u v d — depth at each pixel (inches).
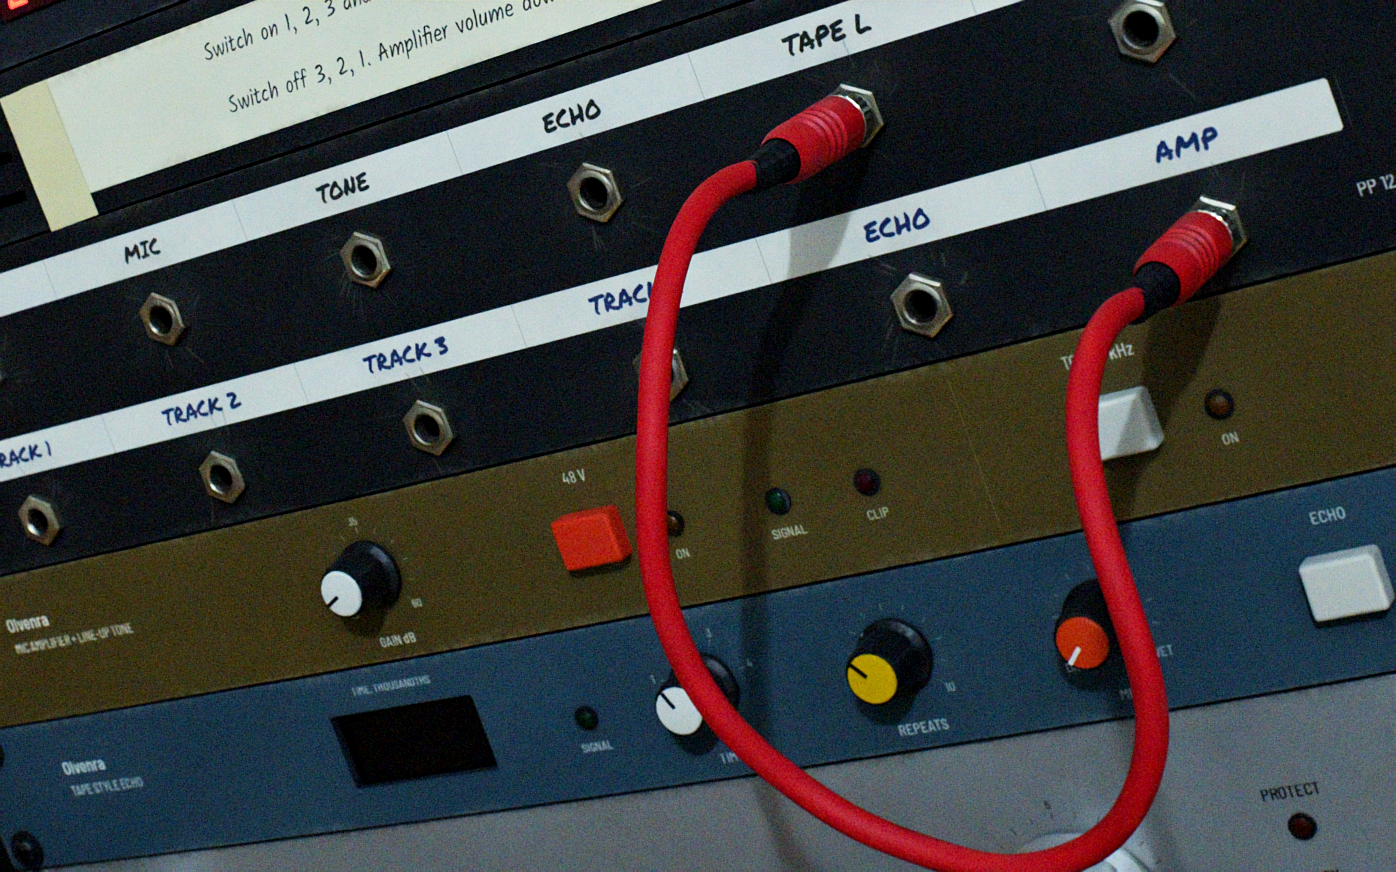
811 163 22.60
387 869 28.63
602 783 26.89
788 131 22.62
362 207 26.94
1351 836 22.78
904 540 24.51
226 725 29.40
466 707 27.73
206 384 28.49
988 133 23.26
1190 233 21.53
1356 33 21.38
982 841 24.73
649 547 20.35
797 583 25.21
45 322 29.52
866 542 24.73
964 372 23.85
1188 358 22.71
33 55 28.80
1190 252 21.21
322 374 27.65
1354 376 21.97
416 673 27.84
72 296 29.23
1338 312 21.93
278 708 28.94
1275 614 22.75
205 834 29.93
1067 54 22.73
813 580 25.11
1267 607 22.78
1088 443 19.11
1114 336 19.93
